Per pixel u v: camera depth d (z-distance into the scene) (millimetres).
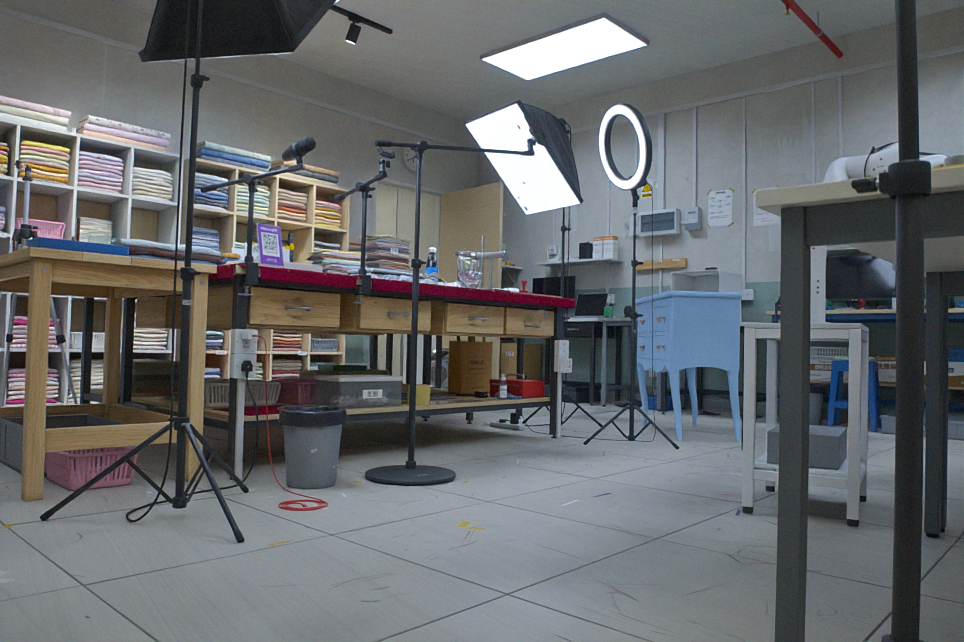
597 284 6698
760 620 1311
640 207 6420
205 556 1623
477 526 1971
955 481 2768
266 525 1918
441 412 3325
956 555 1744
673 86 6242
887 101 5058
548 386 6497
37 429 2105
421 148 2679
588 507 2234
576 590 1465
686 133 6140
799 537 1086
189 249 2002
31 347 2096
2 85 4504
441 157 7419
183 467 1980
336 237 6205
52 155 4461
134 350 4789
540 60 5890
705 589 1482
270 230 2626
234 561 1595
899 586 671
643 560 1682
